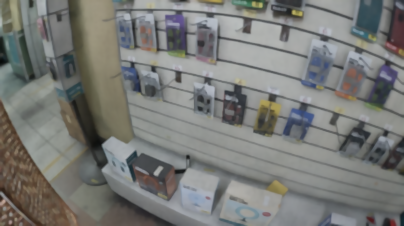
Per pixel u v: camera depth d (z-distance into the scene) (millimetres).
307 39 540
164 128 1045
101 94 1183
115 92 1106
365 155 620
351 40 468
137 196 942
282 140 774
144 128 1123
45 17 657
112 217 1036
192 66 777
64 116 1444
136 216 1064
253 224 717
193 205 802
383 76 436
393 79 419
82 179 1223
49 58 795
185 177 746
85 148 1484
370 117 546
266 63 645
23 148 612
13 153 474
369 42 438
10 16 1932
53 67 819
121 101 1123
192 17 667
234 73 717
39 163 1281
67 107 1335
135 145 1158
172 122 994
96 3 826
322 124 658
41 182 684
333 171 731
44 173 1212
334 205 807
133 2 725
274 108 684
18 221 318
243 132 839
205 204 763
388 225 577
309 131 698
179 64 797
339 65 528
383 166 572
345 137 635
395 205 624
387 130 529
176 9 674
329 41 508
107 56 982
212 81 775
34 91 2244
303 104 655
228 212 732
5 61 3523
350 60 477
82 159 1387
